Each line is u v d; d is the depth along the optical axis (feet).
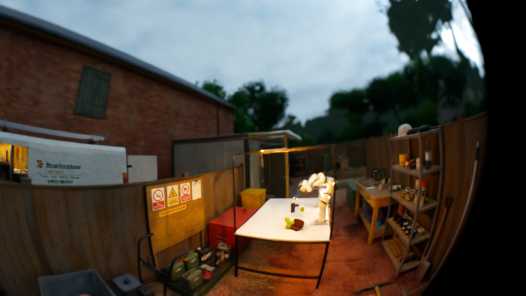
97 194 4.190
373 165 9.212
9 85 6.950
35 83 9.380
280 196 14.394
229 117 40.152
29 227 1.912
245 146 13.952
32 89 9.107
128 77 18.957
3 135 3.719
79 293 1.806
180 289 4.000
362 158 23.379
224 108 38.713
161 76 22.260
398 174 5.049
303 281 3.899
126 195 5.076
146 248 5.016
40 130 6.072
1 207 1.357
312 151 29.795
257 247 7.704
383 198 4.604
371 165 9.653
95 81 15.117
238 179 12.478
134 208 5.192
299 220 5.507
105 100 16.006
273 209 8.051
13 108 7.337
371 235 4.397
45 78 10.298
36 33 8.760
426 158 2.298
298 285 3.750
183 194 7.236
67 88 12.350
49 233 2.382
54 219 2.709
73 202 3.424
